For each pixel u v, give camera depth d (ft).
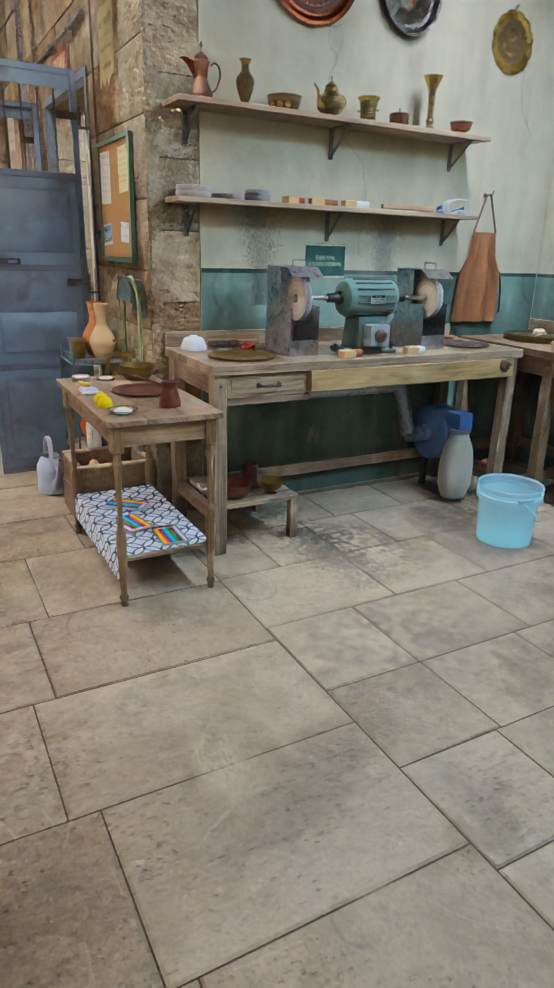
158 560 9.908
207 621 8.343
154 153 9.759
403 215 11.467
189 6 9.384
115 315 12.277
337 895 4.858
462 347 11.716
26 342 12.641
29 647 7.692
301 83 10.448
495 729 6.633
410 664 7.634
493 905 4.820
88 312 11.981
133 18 9.411
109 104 10.872
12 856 5.080
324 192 11.187
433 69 11.436
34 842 5.204
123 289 10.672
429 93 11.156
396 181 11.760
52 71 11.558
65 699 6.840
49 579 9.249
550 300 13.767
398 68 11.130
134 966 4.336
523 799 5.770
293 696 6.999
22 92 16.579
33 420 13.137
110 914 4.666
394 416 13.353
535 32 12.164
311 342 10.197
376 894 4.874
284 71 10.269
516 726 6.662
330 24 10.308
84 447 12.264
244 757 6.150
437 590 9.296
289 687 7.140
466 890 4.927
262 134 10.406
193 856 5.130
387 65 11.024
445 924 4.672
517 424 14.664
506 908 4.801
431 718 6.736
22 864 5.018
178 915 4.675
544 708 6.959
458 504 12.508
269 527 11.230
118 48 10.165
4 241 11.945
